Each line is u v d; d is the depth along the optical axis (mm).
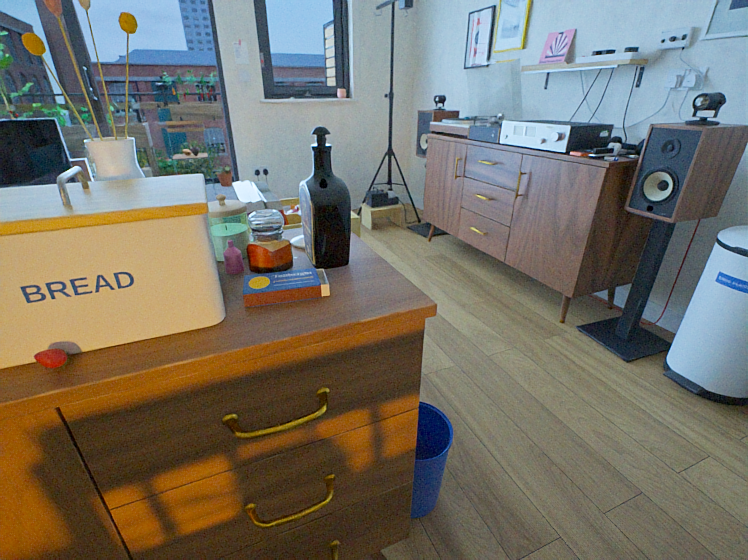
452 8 2893
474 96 2837
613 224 1678
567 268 1775
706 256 1654
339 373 538
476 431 1299
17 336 407
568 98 2131
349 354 531
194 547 569
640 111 1798
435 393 1466
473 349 1717
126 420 442
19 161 2544
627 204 1541
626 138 1856
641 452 1217
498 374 1562
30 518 446
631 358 1614
